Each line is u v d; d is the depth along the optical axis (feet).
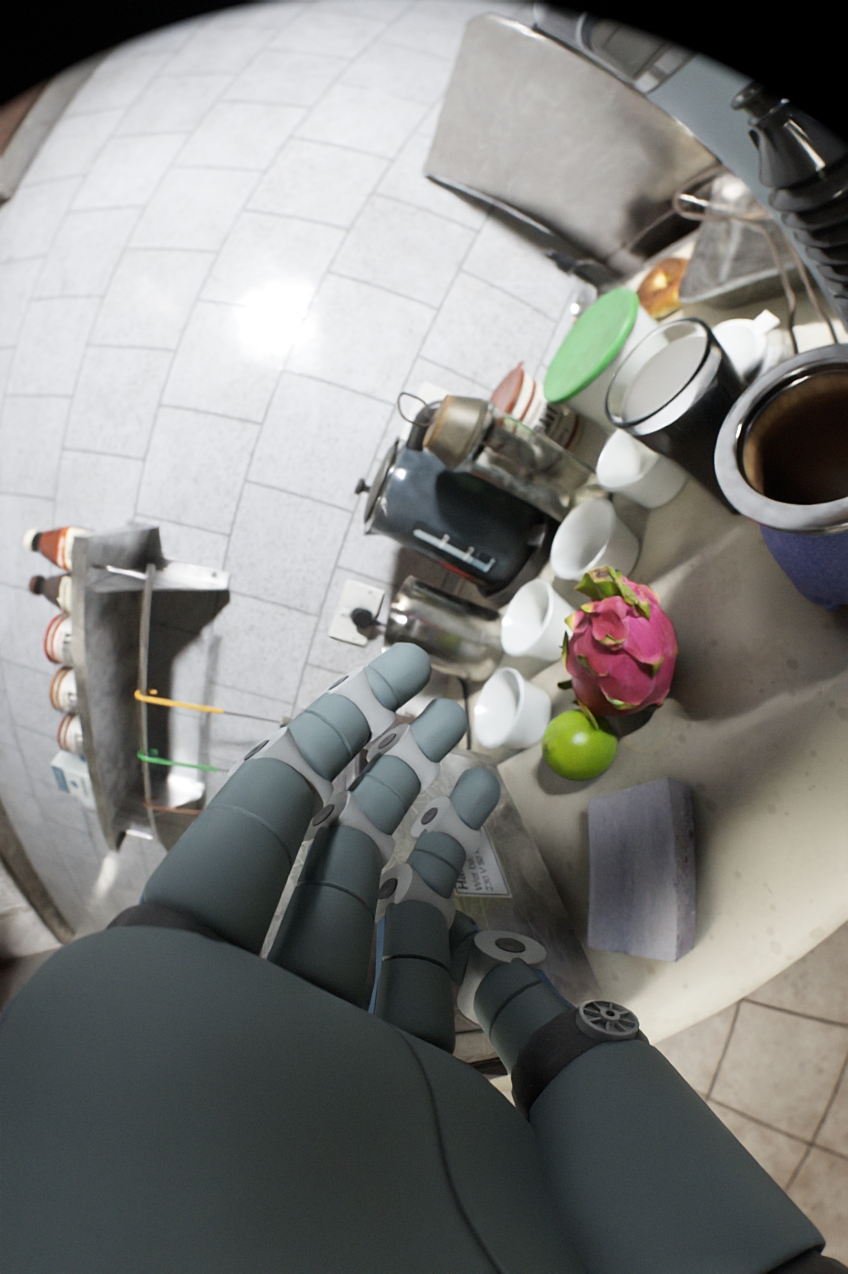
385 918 0.387
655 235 0.578
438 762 0.536
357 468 1.704
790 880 0.337
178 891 0.171
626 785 0.735
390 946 0.336
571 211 0.662
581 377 0.712
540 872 0.796
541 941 0.615
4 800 2.593
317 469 1.680
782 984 1.360
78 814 2.790
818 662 0.361
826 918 0.264
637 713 0.754
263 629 2.135
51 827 2.860
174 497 1.622
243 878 0.205
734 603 0.537
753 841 0.421
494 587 1.471
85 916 3.939
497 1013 0.278
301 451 1.613
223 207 0.663
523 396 1.038
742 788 0.468
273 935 0.464
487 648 1.267
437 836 0.483
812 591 0.296
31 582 1.360
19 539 1.481
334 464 1.677
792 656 0.410
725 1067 1.388
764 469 0.298
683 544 0.675
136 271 0.789
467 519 1.212
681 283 0.438
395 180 0.682
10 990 2.854
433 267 1.064
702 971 0.415
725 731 0.527
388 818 0.442
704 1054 1.610
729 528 0.547
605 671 0.585
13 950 3.193
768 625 0.461
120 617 1.698
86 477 1.421
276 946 0.241
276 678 2.325
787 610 0.422
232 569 1.909
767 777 0.426
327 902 0.287
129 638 1.885
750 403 0.247
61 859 3.163
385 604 2.151
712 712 0.563
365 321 1.240
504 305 1.207
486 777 0.538
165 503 1.629
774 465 0.299
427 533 1.273
